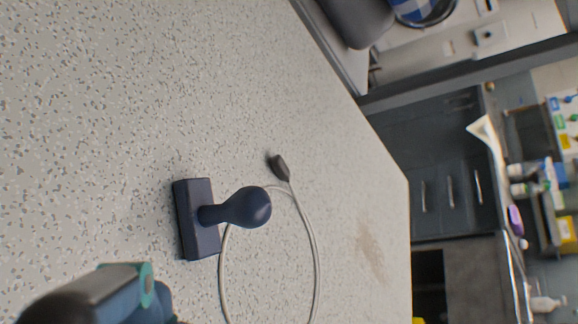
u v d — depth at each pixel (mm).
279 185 469
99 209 278
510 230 2210
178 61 374
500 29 2990
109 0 323
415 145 2724
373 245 659
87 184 274
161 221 319
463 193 2363
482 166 2397
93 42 302
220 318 348
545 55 671
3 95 241
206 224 327
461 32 3151
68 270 251
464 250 2144
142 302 132
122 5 333
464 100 2729
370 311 598
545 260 2490
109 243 278
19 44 255
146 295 136
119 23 326
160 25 365
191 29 399
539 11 2898
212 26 428
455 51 3180
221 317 350
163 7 373
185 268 328
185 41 388
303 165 526
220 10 447
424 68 3310
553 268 2443
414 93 772
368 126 767
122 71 319
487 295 1967
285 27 568
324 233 533
